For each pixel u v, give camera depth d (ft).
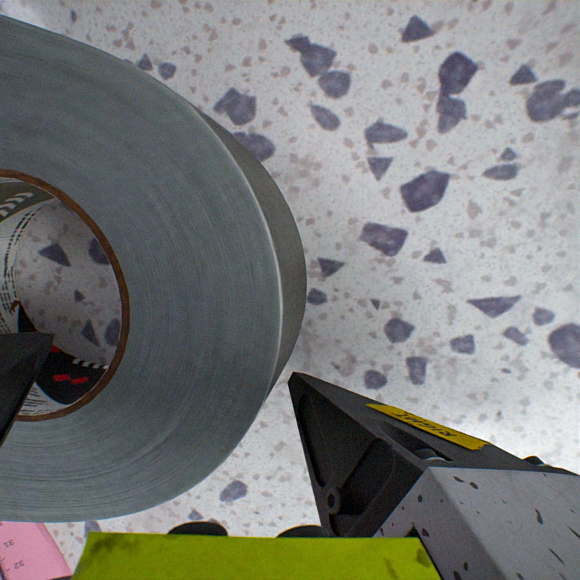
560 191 0.367
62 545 0.546
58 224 0.462
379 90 0.379
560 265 0.378
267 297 0.284
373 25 0.370
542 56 0.351
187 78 0.408
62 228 0.461
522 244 0.381
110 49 0.417
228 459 0.475
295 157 0.403
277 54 0.389
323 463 0.317
